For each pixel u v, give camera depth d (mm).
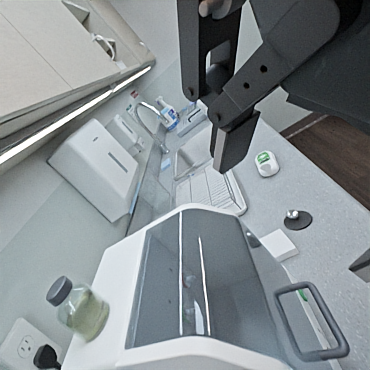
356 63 58
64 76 506
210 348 210
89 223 790
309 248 463
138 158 1406
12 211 611
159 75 2311
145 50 1943
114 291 367
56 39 600
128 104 1893
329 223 470
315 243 461
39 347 449
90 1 1355
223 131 115
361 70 58
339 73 62
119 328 297
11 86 350
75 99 606
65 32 687
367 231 413
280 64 67
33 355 442
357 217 441
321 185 549
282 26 59
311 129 2124
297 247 481
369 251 97
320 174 574
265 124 949
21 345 436
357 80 59
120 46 1416
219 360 204
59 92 448
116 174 839
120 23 1781
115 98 1745
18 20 502
